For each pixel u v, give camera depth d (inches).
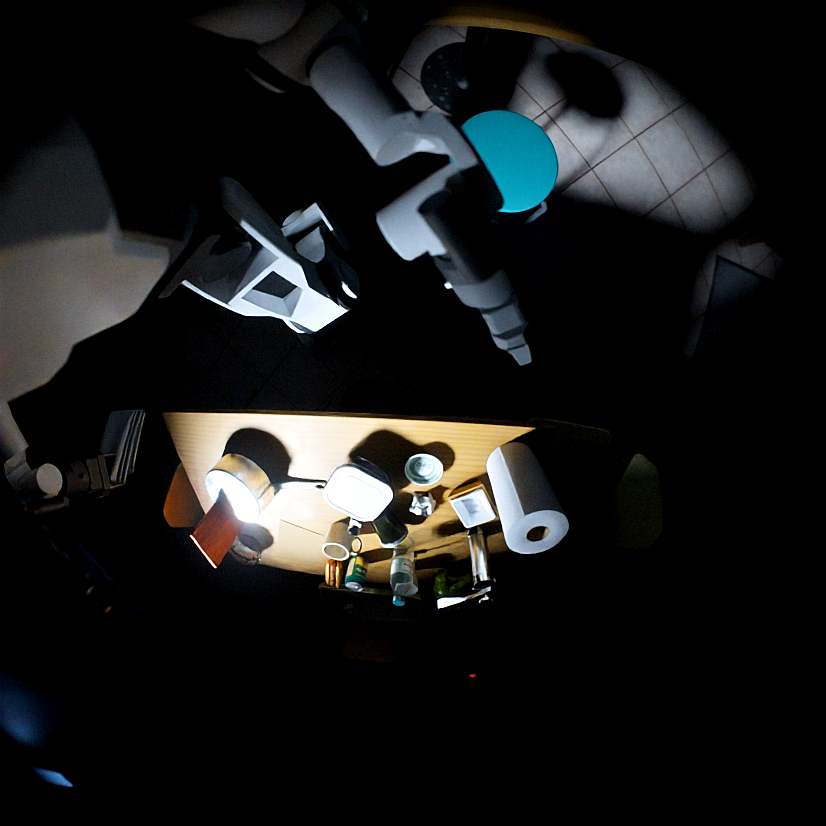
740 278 27.63
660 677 53.87
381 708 106.77
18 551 66.03
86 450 52.98
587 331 42.78
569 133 25.80
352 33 5.02
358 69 5.78
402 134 7.24
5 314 3.62
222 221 12.34
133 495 68.35
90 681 98.72
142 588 68.54
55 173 2.60
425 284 38.29
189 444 31.75
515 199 22.60
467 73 21.84
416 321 47.77
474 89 24.75
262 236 14.18
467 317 45.96
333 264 23.46
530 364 48.18
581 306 40.82
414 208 8.87
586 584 80.46
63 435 46.44
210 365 57.89
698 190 23.10
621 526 32.02
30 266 3.37
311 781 86.42
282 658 119.28
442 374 52.14
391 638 52.58
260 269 16.99
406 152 8.88
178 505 39.40
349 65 5.66
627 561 72.33
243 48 4.44
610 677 64.39
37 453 39.96
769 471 33.56
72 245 4.02
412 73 24.78
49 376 7.49
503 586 53.57
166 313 52.29
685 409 44.86
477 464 27.21
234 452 31.14
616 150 25.01
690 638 47.25
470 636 108.30
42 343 5.78
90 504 53.89
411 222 9.23
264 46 4.76
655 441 50.50
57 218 3.22
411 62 23.59
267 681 130.90
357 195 32.81
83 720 83.60
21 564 77.55
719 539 40.96
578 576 78.38
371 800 79.29
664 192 25.95
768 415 34.15
